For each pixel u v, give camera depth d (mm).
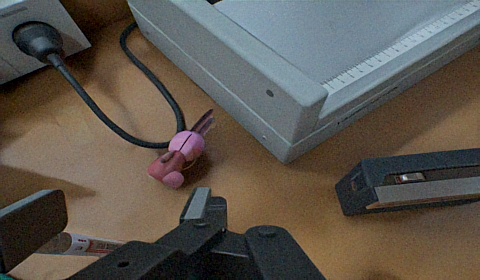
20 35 287
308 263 68
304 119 194
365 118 315
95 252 197
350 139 303
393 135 304
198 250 76
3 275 242
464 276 240
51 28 302
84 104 332
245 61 197
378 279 240
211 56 239
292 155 262
